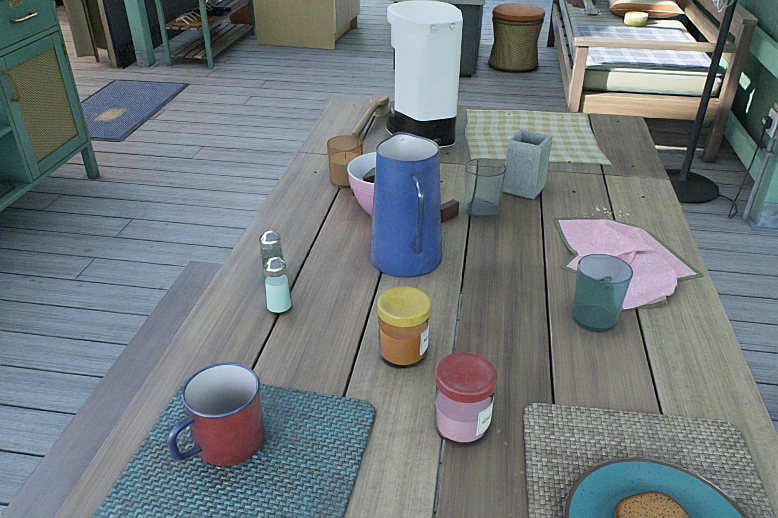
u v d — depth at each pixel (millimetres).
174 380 870
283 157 3184
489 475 745
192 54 4343
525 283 1055
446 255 1122
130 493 719
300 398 838
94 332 2093
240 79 4141
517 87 4028
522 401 840
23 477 1631
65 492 1063
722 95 2976
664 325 968
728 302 2232
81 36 4229
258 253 1126
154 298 2243
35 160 2572
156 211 2741
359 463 754
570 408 825
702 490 709
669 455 764
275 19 4675
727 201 2826
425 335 876
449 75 1399
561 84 4077
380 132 1565
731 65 2898
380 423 809
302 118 3603
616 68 3052
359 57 4532
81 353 2011
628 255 1105
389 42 4840
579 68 3003
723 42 2569
